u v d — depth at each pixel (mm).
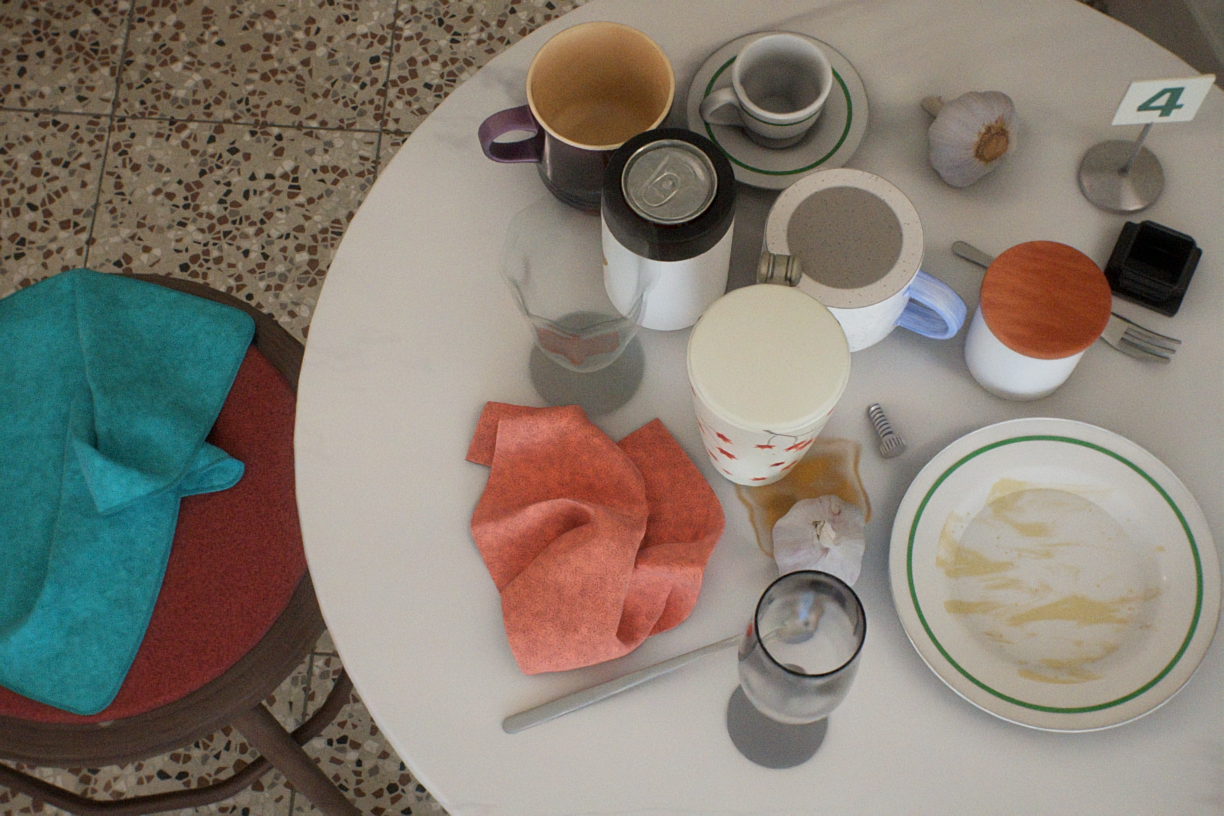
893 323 1126
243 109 2052
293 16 2095
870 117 1193
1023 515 1089
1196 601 1056
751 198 1173
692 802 1035
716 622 1073
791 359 980
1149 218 1163
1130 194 1161
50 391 1419
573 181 1127
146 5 2102
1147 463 1085
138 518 1377
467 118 1196
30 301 1457
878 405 1112
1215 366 1127
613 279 1109
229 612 1360
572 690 1059
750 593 1079
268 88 2061
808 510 1052
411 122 2043
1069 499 1092
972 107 1136
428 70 2067
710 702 1056
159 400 1398
